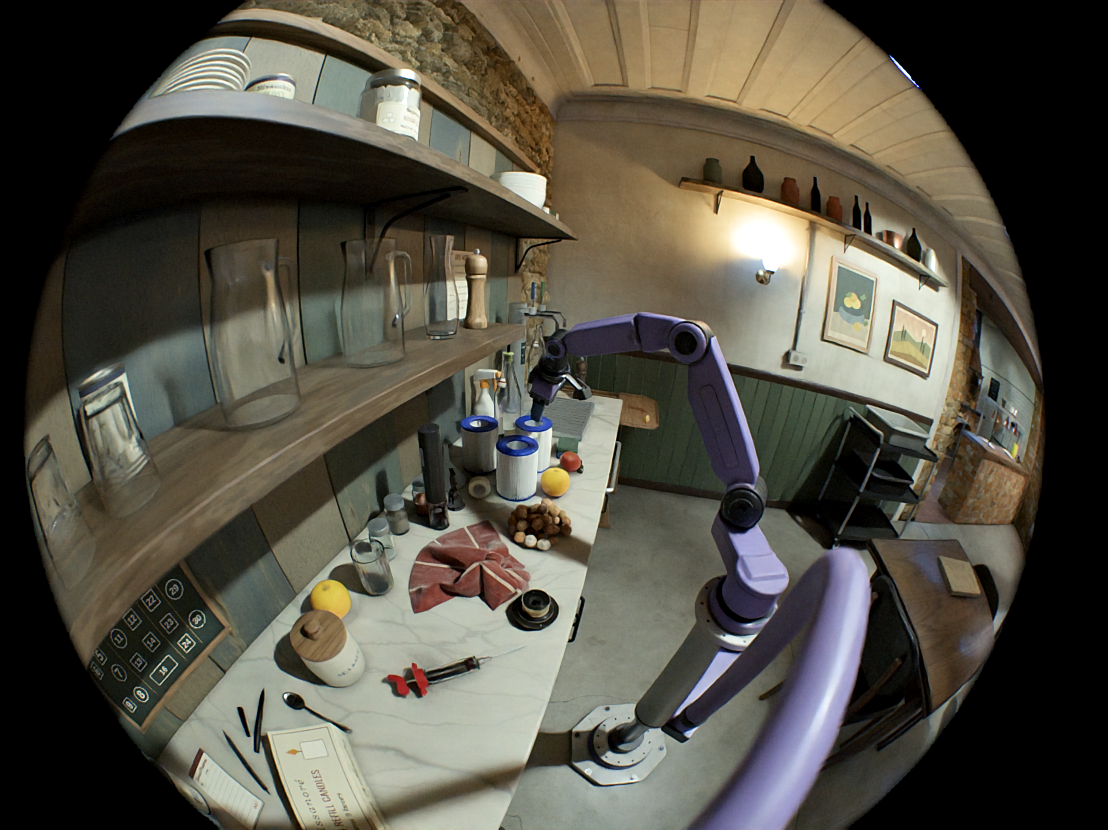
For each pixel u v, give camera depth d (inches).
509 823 22.66
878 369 62.44
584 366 58.80
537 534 29.06
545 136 60.59
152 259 7.41
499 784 10.89
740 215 62.87
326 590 18.98
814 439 76.70
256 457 9.42
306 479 21.63
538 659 18.93
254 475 8.88
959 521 58.39
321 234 18.33
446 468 35.50
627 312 81.66
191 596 10.97
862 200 46.38
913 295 49.14
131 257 6.01
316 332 20.49
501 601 22.55
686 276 73.64
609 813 23.79
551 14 25.59
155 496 6.32
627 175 67.38
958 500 60.17
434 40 20.79
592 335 24.34
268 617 17.33
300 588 20.90
